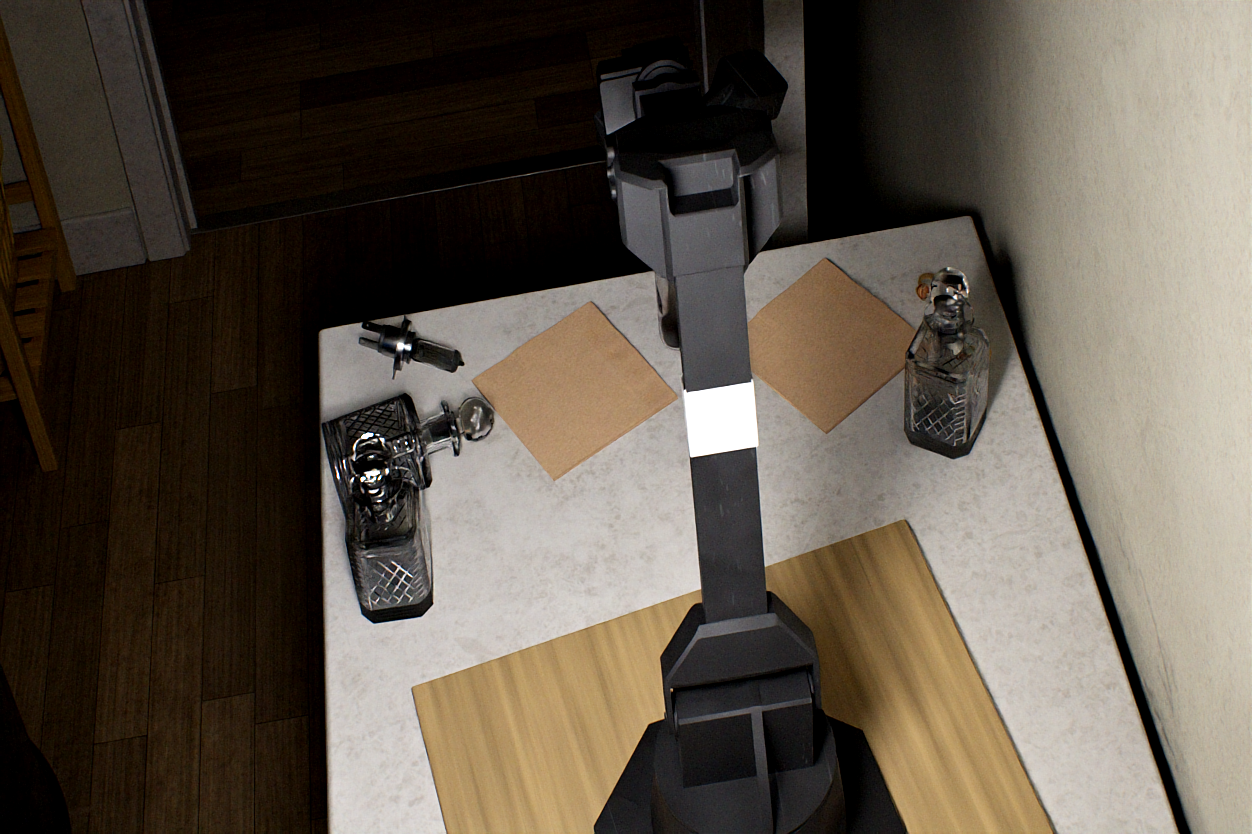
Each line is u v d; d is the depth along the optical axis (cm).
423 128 324.2
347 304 298.9
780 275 176.6
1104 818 138.3
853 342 169.9
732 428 120.3
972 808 138.7
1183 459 131.8
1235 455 121.4
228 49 343.5
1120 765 140.9
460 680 150.1
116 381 293.0
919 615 149.9
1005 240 174.7
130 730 251.8
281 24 346.7
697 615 126.9
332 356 175.4
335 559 160.3
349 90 332.6
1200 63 118.9
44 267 293.4
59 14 283.2
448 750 146.1
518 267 300.6
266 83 336.1
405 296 298.8
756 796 131.0
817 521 158.1
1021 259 169.8
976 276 174.2
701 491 122.2
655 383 169.0
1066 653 147.6
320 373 174.5
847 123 251.1
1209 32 116.7
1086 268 149.8
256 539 270.6
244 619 261.8
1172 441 133.8
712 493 122.4
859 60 236.7
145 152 297.2
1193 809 138.6
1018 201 168.3
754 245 118.1
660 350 172.0
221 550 269.9
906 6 205.0
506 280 299.0
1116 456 147.9
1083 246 149.9
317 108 330.3
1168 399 133.5
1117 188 139.3
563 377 170.4
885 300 173.4
